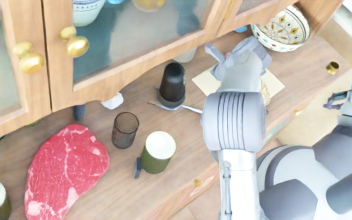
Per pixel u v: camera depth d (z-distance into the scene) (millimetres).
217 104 497
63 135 972
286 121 1709
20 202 873
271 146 2227
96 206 911
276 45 1296
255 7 820
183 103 1144
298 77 1332
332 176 671
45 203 867
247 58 617
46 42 467
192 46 751
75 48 456
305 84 1322
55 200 876
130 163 994
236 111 483
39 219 847
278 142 2257
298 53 1403
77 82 600
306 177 660
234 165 512
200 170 1034
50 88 550
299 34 1400
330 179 665
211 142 503
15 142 947
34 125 985
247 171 515
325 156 697
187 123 1108
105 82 638
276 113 1215
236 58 670
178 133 1082
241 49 672
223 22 757
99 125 1032
